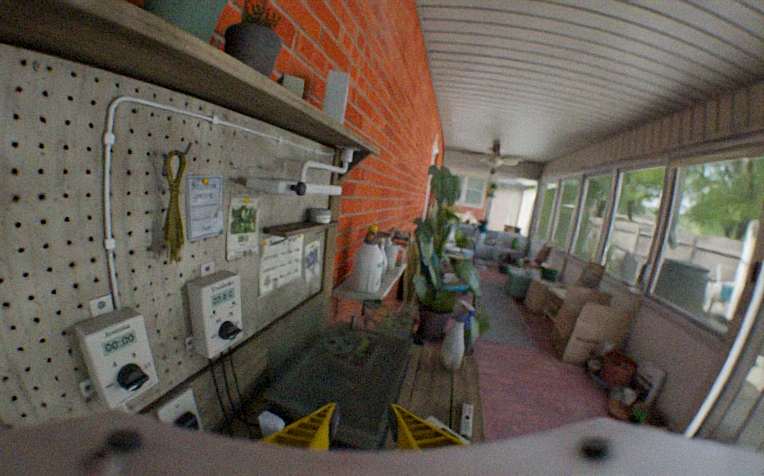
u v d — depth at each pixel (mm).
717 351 1061
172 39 156
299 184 421
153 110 243
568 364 2226
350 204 1064
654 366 1576
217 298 368
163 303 306
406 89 1601
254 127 427
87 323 191
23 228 128
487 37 1626
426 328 2487
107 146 196
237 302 416
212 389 398
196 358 372
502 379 1982
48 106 129
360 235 1263
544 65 1792
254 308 521
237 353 464
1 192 105
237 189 423
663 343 1614
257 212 485
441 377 721
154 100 240
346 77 554
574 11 1095
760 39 543
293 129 527
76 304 185
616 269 2654
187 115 293
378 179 1384
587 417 1507
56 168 151
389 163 1552
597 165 3233
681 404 1226
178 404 312
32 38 89
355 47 799
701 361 1177
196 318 350
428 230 2111
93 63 159
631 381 1717
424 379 705
